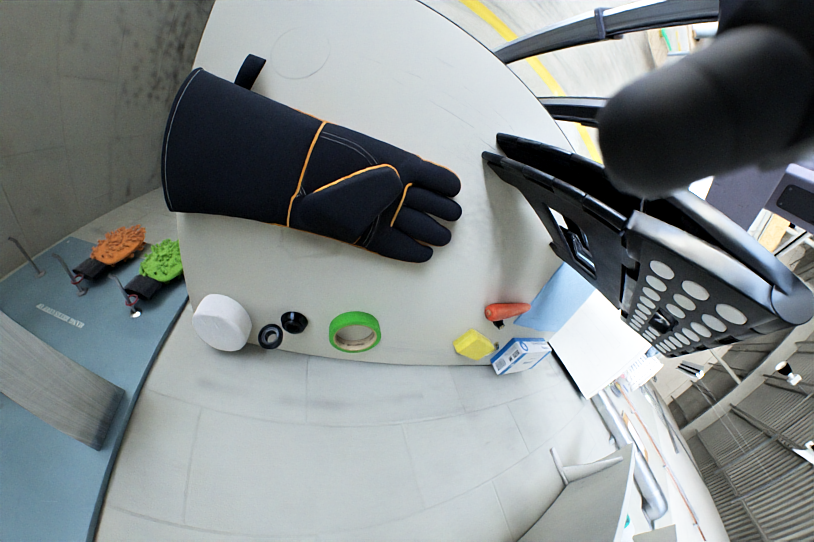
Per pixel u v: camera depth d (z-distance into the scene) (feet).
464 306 1.385
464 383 1.872
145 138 1.030
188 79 0.238
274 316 1.086
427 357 1.733
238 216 0.644
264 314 1.059
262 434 0.822
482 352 1.683
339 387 1.320
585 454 1.525
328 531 0.548
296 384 1.180
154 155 1.335
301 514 0.571
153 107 0.884
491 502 0.919
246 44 0.273
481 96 0.573
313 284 1.011
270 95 0.438
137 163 1.089
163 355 0.737
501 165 0.675
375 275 1.062
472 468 1.145
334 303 1.122
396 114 0.598
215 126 0.386
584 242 0.901
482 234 1.032
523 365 2.058
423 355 1.693
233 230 0.720
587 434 1.866
